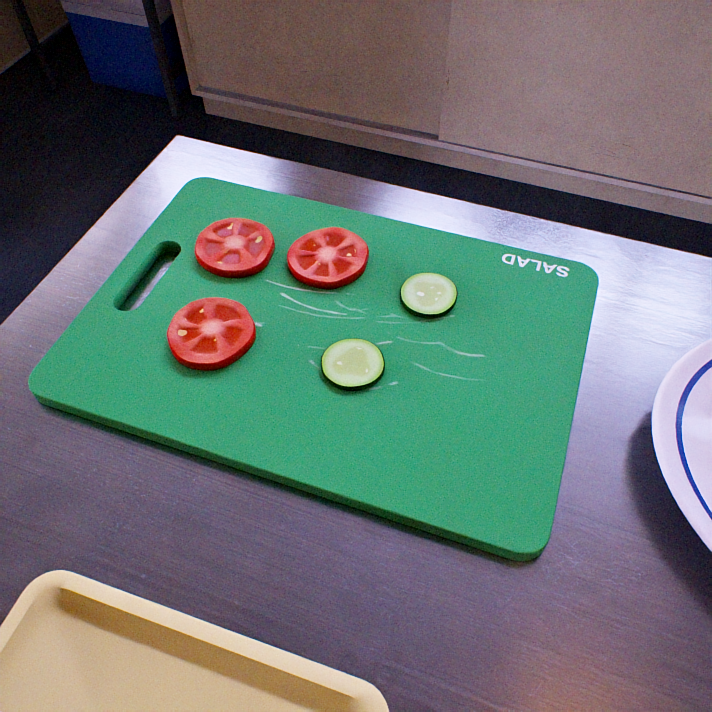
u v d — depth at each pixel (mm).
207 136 2178
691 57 1534
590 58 1617
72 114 2265
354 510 405
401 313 487
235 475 421
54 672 294
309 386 448
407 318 484
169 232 544
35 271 1804
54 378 454
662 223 1895
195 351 459
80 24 2203
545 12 1575
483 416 432
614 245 546
